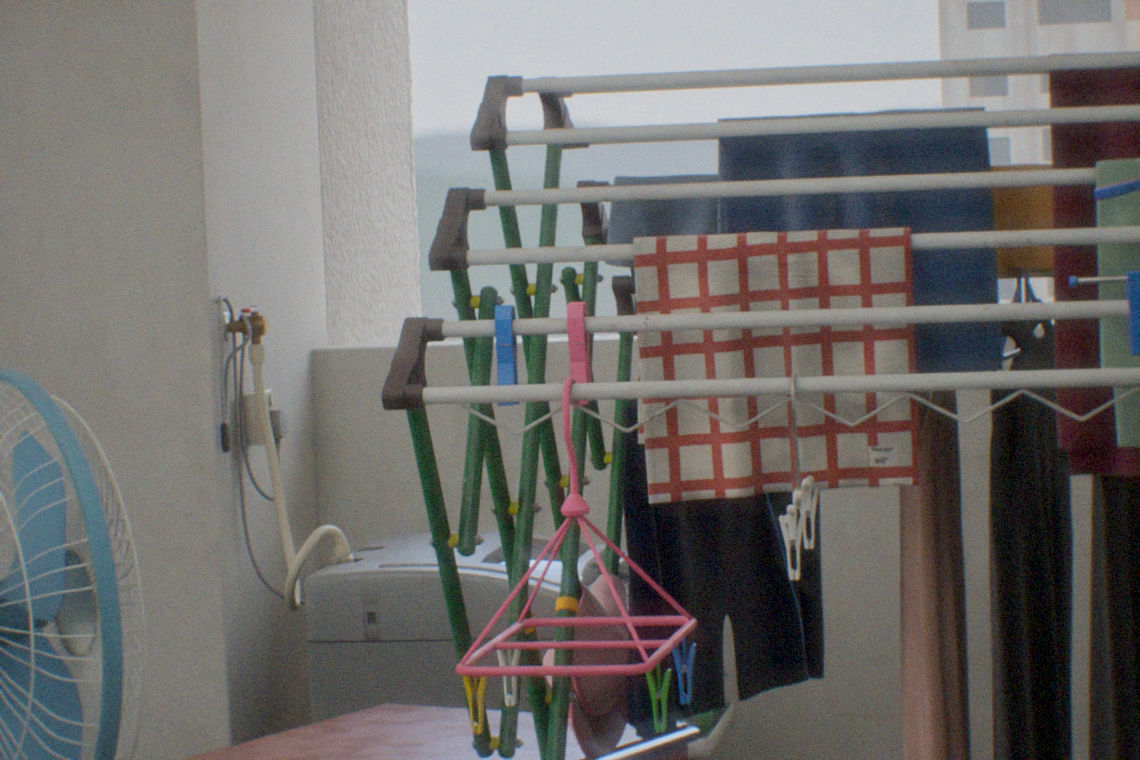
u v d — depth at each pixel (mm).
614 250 3178
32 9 5117
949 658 3839
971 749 5595
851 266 3125
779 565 4067
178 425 5126
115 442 5146
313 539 5031
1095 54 3375
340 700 4941
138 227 5113
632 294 4092
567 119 3690
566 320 3072
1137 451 3552
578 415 3776
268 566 5410
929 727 3806
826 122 3340
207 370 5111
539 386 2990
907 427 3125
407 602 4910
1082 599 5543
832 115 3672
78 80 5113
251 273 5358
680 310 3167
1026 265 3762
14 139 5138
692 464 3173
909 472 3126
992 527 3710
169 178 5099
